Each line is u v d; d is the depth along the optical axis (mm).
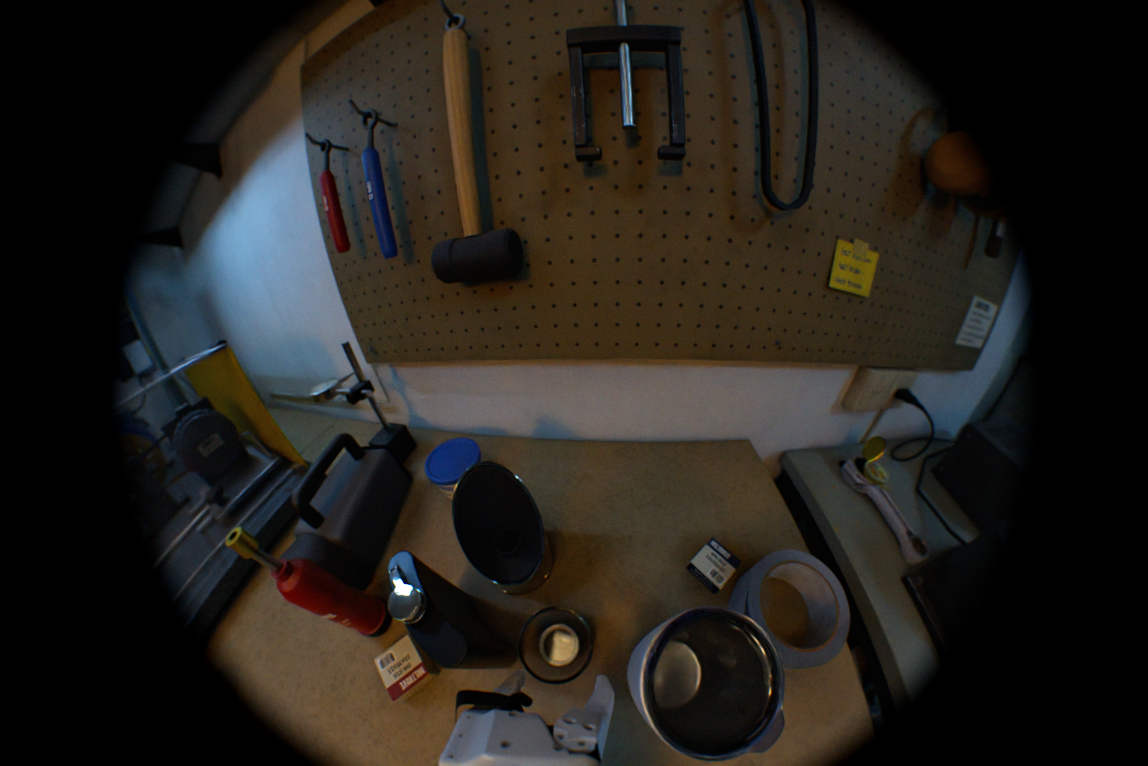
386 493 263
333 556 159
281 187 215
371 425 457
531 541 209
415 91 152
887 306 205
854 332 236
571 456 376
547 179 208
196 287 333
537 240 242
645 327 281
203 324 423
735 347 278
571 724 55
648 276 250
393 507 270
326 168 164
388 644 140
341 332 363
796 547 202
